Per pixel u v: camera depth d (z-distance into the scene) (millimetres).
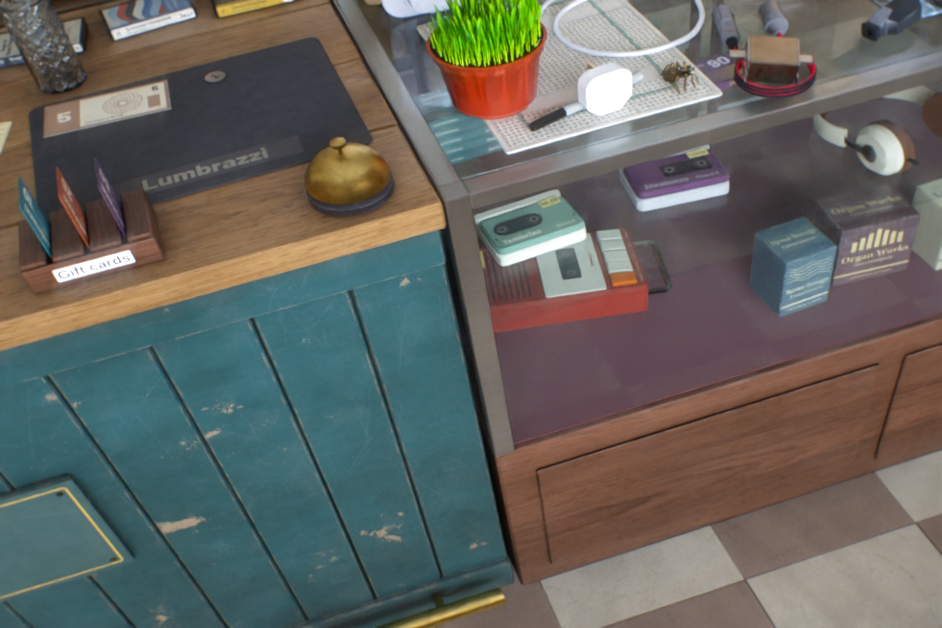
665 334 1469
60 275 958
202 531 1300
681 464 1495
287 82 1183
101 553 1252
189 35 1295
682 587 1682
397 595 1552
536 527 1511
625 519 1563
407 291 1101
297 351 1117
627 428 1394
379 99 1140
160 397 1106
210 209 1030
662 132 1049
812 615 1622
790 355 1414
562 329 1499
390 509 1388
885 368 1480
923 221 1479
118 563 1277
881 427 1603
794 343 1429
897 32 1110
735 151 1751
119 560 1273
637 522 1581
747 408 1438
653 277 1555
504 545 1551
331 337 1117
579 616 1666
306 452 1246
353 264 1038
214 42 1274
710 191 1317
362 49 1236
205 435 1170
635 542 1636
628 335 1476
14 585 1247
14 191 1093
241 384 1127
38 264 948
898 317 1441
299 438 1223
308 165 1065
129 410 1107
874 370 1465
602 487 1476
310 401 1182
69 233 974
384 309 1111
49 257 970
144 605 1379
